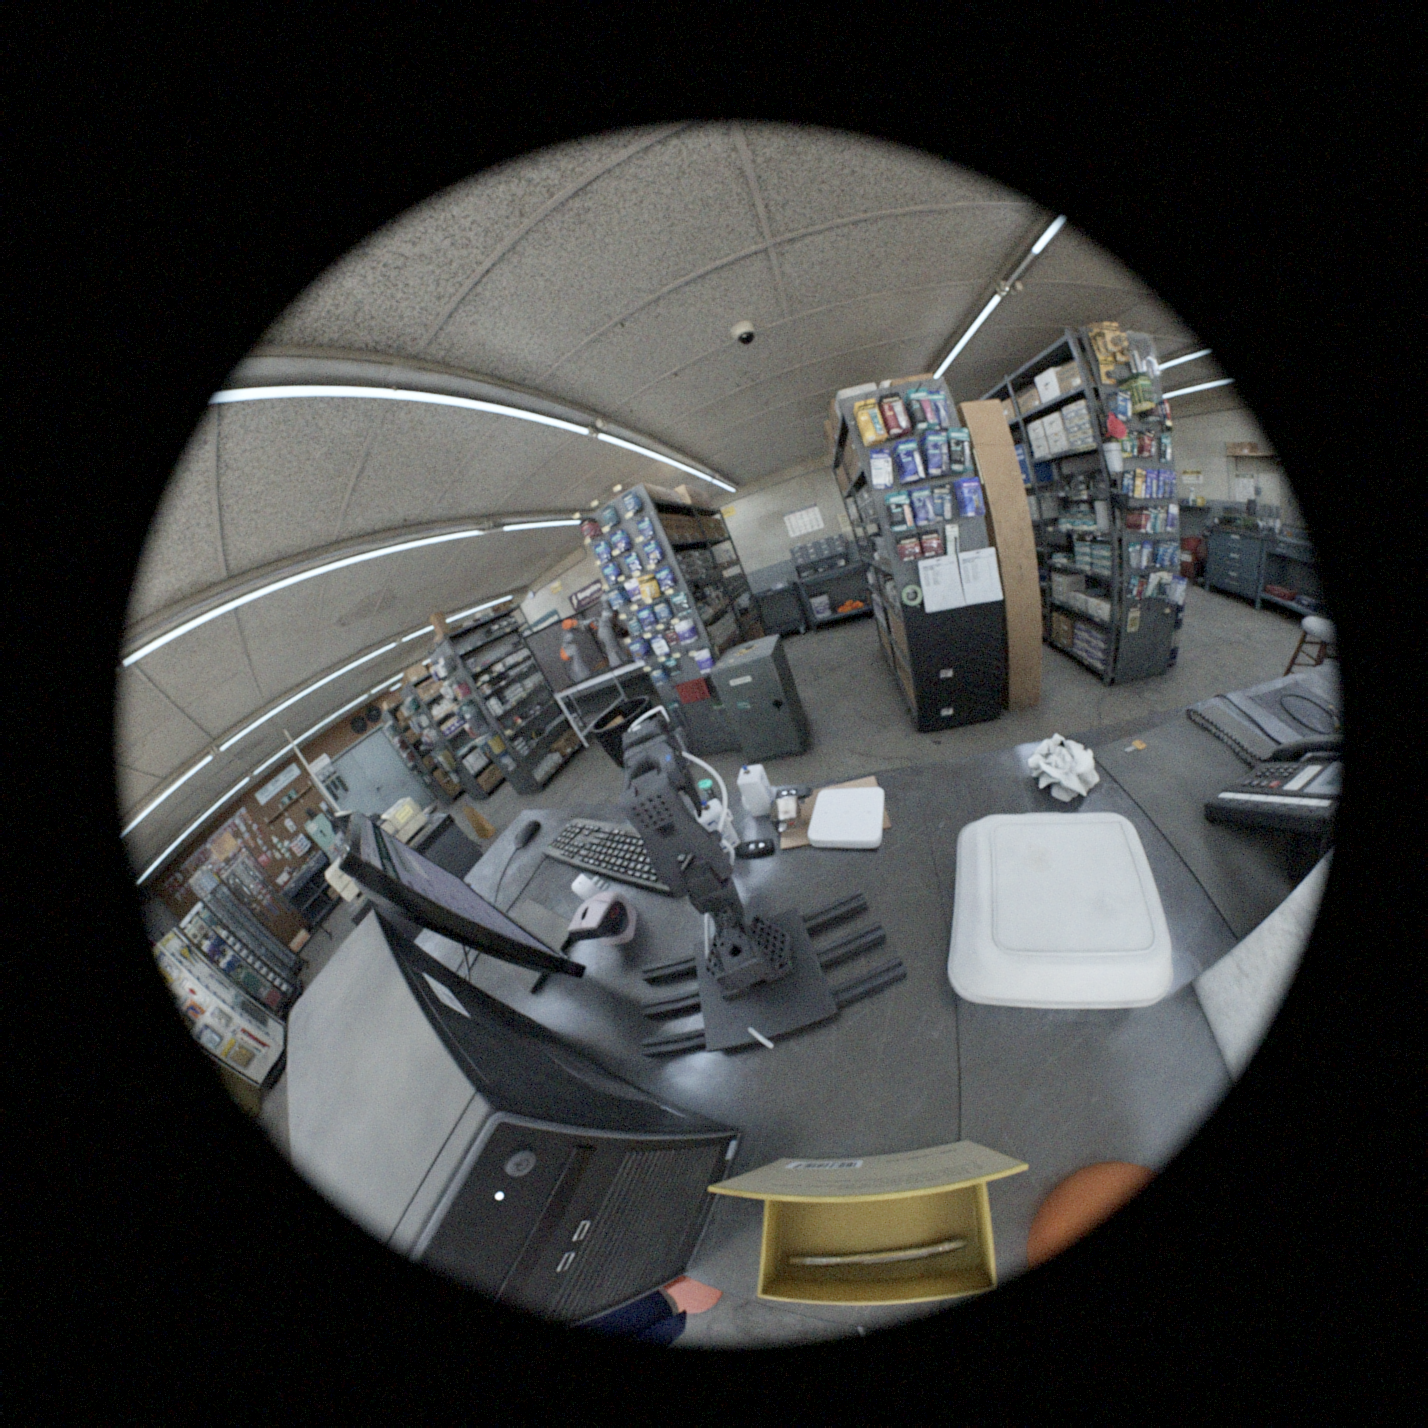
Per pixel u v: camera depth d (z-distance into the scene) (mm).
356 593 1466
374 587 1602
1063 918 188
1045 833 262
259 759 1977
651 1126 128
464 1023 139
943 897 338
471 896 432
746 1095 227
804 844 504
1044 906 208
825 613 4938
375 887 177
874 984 275
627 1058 289
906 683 2380
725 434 2316
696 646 2442
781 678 2233
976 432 1130
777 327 975
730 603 3009
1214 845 147
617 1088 194
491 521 1899
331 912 2995
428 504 1255
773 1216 103
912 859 405
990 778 450
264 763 2071
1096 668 1639
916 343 1150
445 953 518
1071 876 212
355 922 777
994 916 227
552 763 3989
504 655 3502
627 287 539
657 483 3041
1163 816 225
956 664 1728
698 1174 129
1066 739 424
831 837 468
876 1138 153
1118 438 725
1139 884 159
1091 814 244
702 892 336
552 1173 63
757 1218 112
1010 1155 88
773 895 448
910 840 432
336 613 1447
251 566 497
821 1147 162
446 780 4951
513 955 274
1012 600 1546
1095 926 164
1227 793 149
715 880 333
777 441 2859
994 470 1210
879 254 458
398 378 410
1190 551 1688
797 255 496
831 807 520
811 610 5312
